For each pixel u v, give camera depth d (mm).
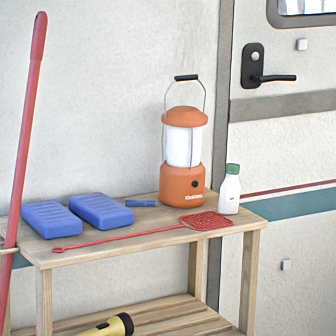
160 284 2611
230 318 2762
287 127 2683
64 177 2377
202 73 2500
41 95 2288
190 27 2445
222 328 2443
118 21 2339
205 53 2488
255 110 2604
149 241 2179
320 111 2719
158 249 2577
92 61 2332
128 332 2344
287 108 2657
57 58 2284
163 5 2389
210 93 2529
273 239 2765
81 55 2313
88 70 2333
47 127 2318
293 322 2891
